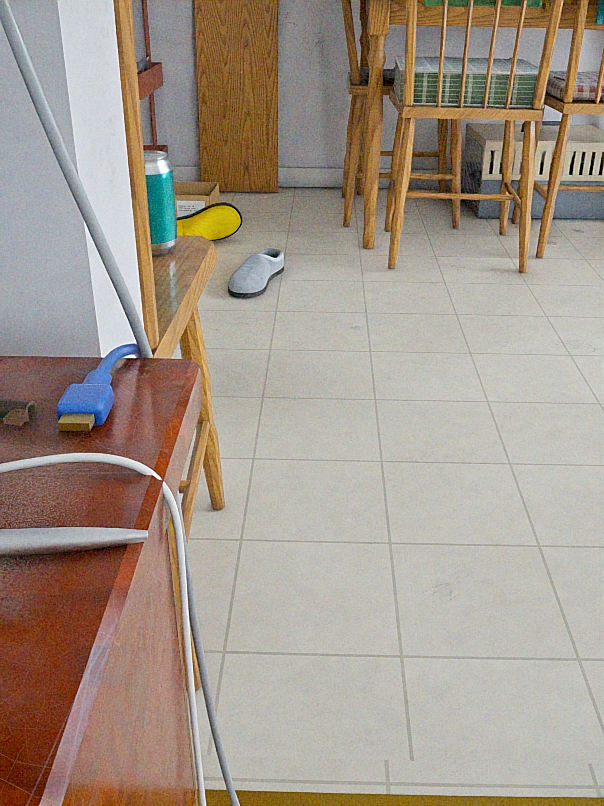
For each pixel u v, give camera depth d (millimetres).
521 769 871
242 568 1163
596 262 2377
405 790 848
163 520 318
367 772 868
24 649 232
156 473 316
